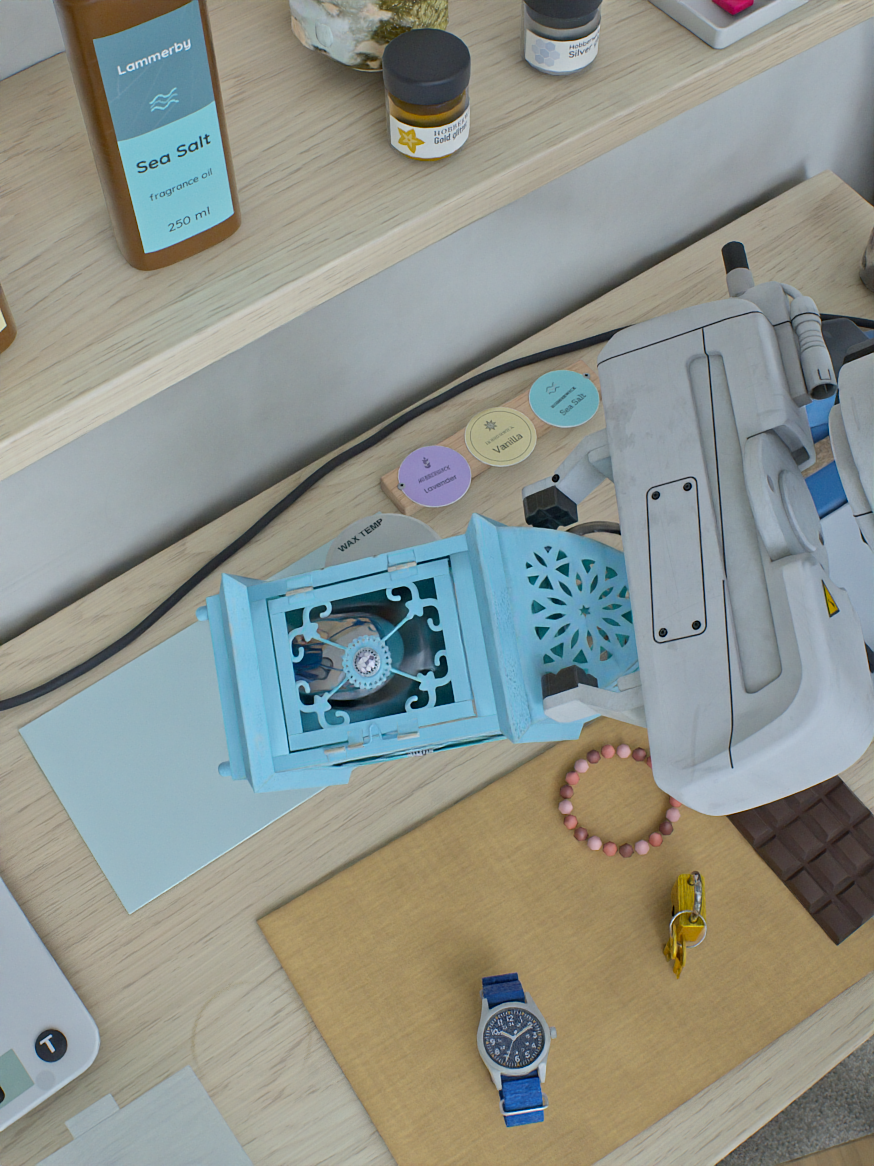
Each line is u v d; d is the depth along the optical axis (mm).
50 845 829
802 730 467
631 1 633
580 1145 732
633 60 611
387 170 578
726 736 487
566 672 549
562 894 804
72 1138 742
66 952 796
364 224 563
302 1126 745
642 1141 737
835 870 801
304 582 611
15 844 830
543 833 823
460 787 844
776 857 806
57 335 537
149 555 965
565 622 572
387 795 842
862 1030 763
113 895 813
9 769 854
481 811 831
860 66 1059
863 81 1079
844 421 479
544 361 1006
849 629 504
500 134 588
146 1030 773
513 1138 735
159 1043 769
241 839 828
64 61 620
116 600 914
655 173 998
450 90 546
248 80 609
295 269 551
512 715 565
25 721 871
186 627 903
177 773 850
